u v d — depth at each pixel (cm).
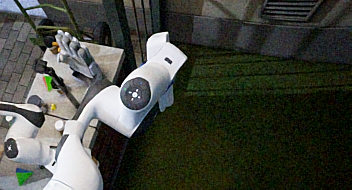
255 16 181.2
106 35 229.4
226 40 209.1
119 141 204.7
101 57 149.1
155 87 62.7
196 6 189.4
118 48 148.1
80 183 58.0
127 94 63.4
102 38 221.7
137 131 70.2
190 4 189.5
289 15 172.4
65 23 260.7
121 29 136.1
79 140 65.6
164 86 67.5
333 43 183.0
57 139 143.5
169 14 203.3
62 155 63.1
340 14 165.8
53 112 148.0
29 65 260.1
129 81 62.7
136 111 64.2
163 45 75.7
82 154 62.4
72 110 145.6
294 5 165.5
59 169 61.3
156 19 203.8
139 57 234.9
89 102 70.8
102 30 220.9
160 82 64.9
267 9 172.8
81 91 147.0
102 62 148.2
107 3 121.8
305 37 183.7
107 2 121.2
